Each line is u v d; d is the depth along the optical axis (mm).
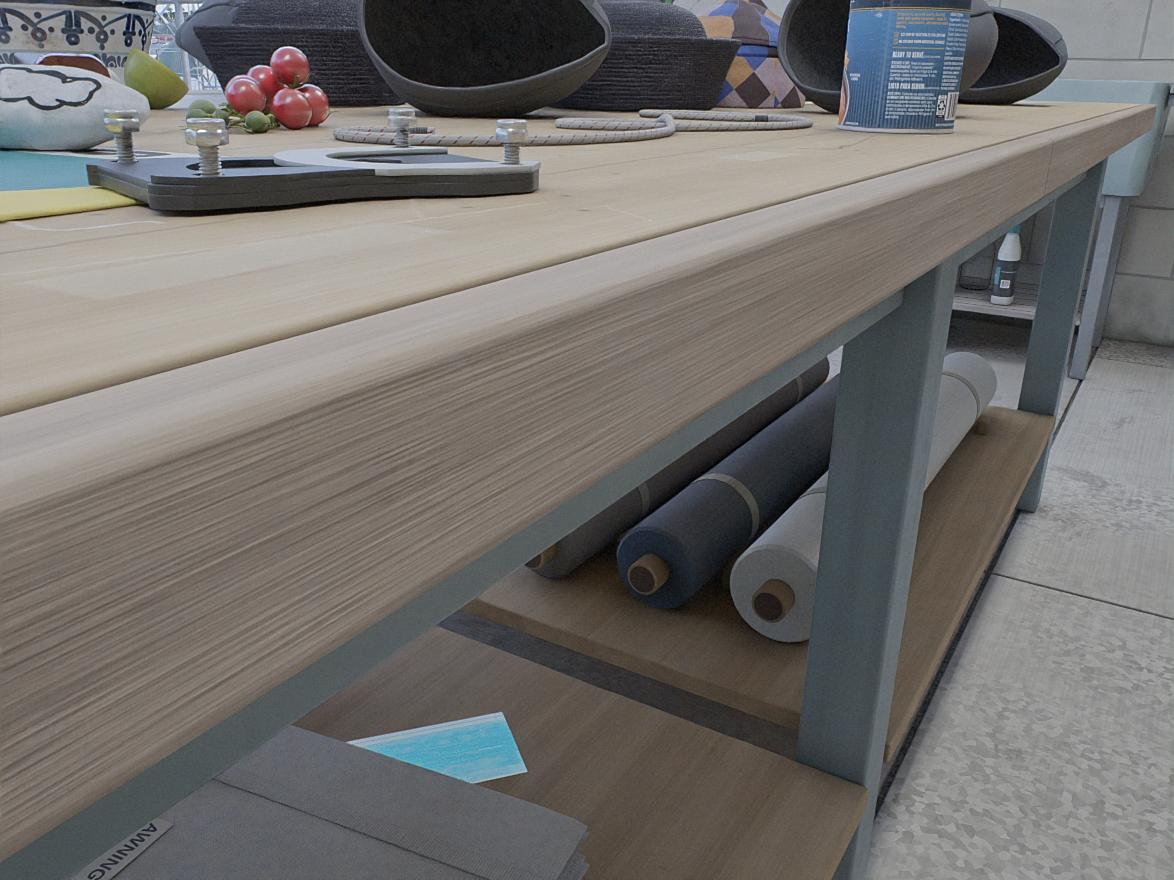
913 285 763
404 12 885
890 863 1113
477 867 690
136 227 249
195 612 124
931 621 1197
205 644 126
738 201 325
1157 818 1190
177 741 126
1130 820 1186
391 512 153
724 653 1122
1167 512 2035
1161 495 2118
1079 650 1536
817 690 917
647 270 216
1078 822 1181
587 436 202
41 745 109
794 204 324
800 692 1055
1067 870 1109
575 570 1301
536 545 359
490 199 316
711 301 243
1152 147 2651
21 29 836
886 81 712
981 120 972
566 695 1041
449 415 161
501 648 1509
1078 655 1523
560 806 884
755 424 1716
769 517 1371
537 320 179
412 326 163
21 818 109
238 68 934
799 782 921
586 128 683
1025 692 1428
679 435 450
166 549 118
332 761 793
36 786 110
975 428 1858
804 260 296
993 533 1432
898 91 711
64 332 153
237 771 778
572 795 898
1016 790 1232
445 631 1154
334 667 276
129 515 113
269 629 135
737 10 1161
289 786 764
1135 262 3288
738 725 1343
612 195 333
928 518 1476
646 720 1004
